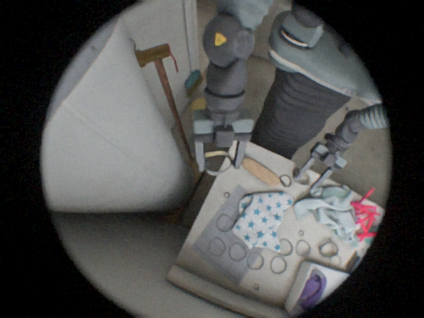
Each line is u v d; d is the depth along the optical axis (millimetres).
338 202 567
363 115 375
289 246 557
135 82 290
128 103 274
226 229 566
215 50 184
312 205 564
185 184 1031
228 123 268
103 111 219
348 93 435
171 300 353
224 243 550
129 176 372
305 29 400
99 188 305
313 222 588
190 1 954
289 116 744
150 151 414
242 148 337
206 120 268
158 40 912
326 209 595
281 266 533
